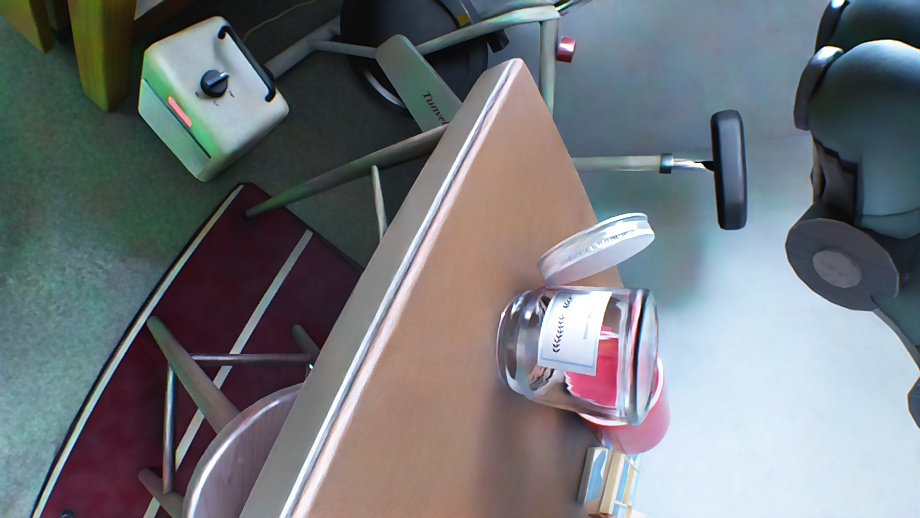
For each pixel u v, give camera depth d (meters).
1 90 0.337
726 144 0.563
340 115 0.881
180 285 0.583
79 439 0.423
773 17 0.632
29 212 0.389
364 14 0.685
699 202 0.929
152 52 0.360
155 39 0.528
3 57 0.330
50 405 0.399
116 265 0.500
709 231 0.861
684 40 0.784
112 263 0.495
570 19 0.864
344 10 0.678
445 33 0.658
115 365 0.485
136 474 0.488
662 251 0.916
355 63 0.794
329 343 0.144
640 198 1.067
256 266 0.705
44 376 0.397
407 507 0.140
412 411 0.145
